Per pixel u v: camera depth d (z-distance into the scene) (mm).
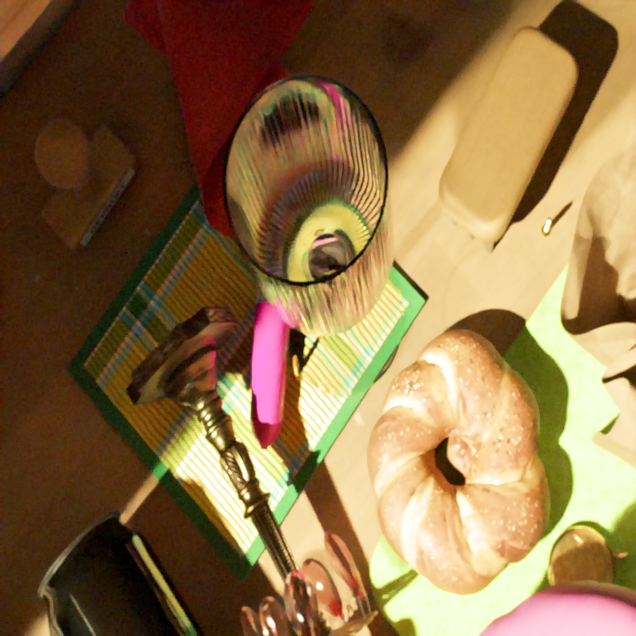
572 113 642
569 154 638
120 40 686
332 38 669
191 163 666
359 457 621
